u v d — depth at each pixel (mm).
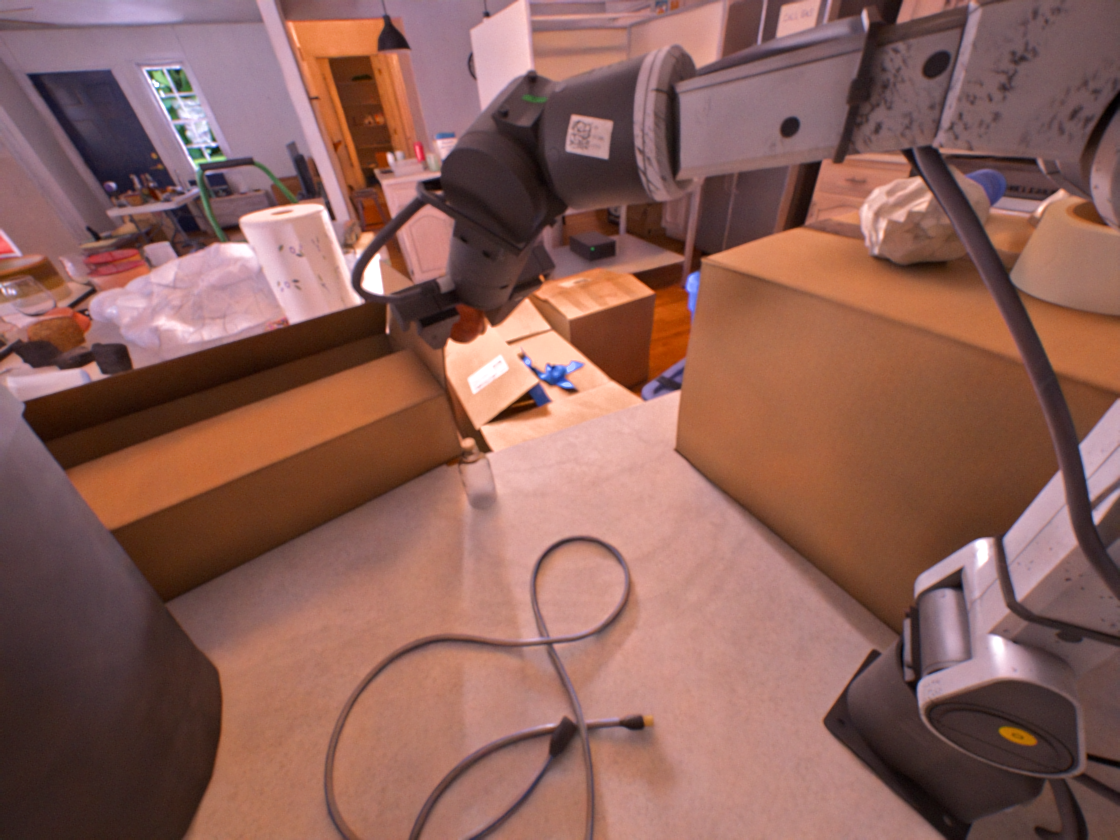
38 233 2896
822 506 402
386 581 462
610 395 1371
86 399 483
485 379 1453
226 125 6212
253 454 466
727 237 3438
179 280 1130
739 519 493
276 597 456
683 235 4348
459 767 323
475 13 4769
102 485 435
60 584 227
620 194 197
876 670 306
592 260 3366
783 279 363
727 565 447
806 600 411
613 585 439
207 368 546
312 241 767
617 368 2171
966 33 116
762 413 427
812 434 383
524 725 346
